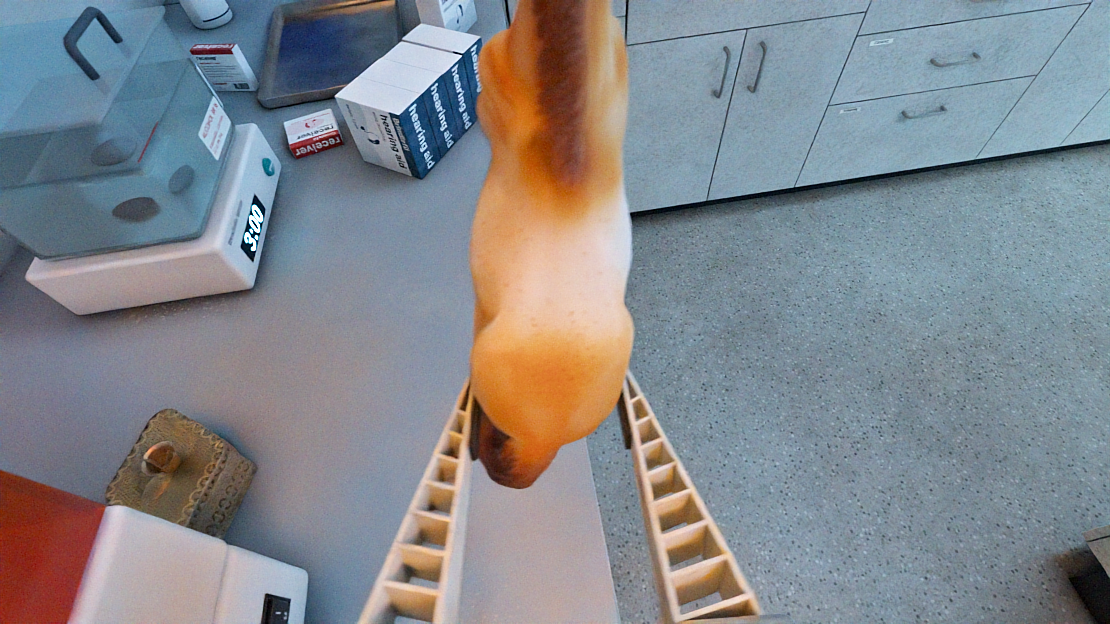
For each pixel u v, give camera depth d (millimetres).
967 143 1696
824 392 1425
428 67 642
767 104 1450
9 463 477
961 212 1766
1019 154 1887
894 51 1376
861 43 1341
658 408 1426
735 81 1375
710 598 1163
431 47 668
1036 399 1380
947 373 1436
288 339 538
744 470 1318
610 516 1274
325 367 517
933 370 1444
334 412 488
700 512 136
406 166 658
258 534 429
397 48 672
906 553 1191
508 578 400
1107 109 1669
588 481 438
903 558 1186
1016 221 1730
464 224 618
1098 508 1222
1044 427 1337
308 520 433
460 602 392
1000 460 1296
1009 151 1758
